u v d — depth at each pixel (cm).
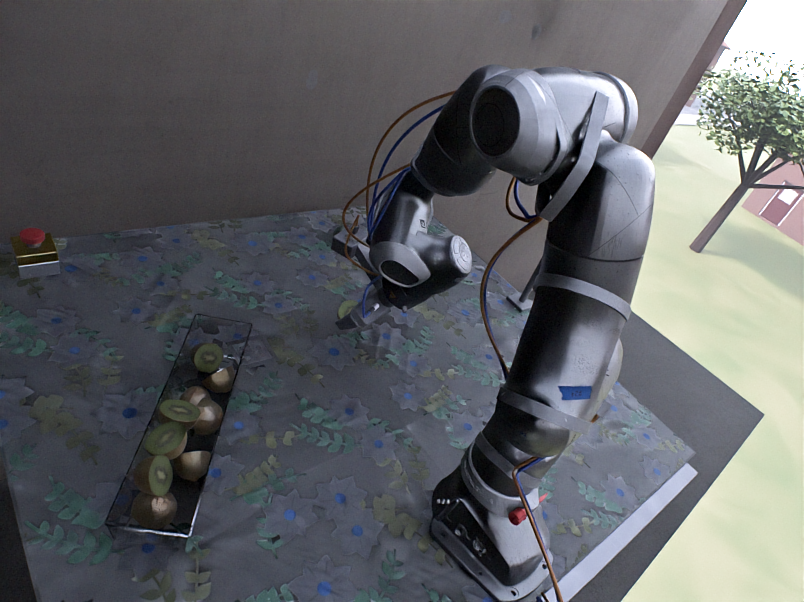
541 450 59.2
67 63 96.4
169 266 112.2
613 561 193.4
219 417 82.1
